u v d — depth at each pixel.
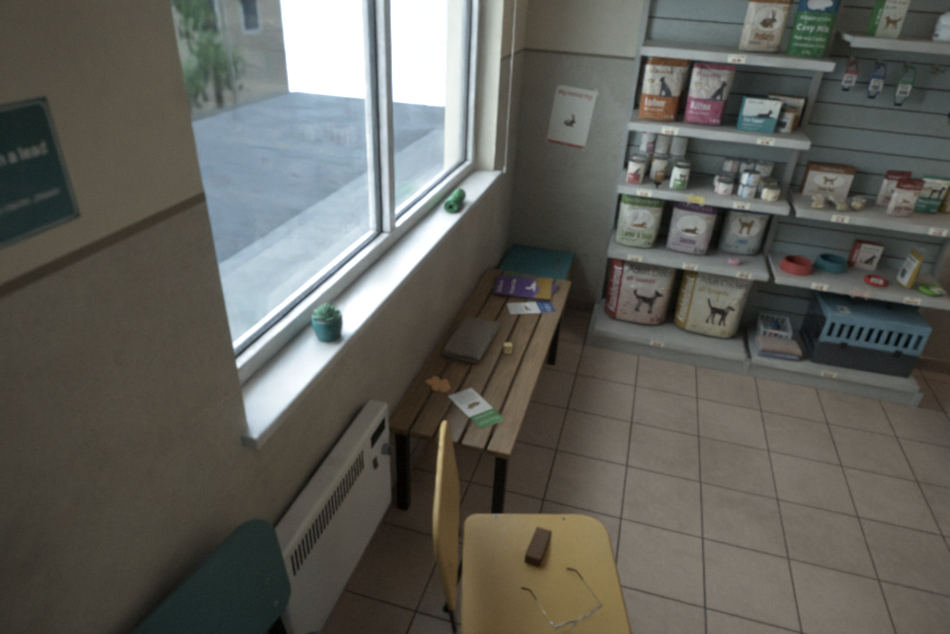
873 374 3.033
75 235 0.788
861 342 2.983
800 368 3.075
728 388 3.079
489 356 2.411
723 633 1.918
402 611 1.934
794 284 2.931
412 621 1.908
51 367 0.787
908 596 2.064
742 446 2.699
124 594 0.994
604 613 1.458
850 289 2.870
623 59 2.997
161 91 0.882
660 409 2.903
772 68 2.821
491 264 3.272
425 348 2.381
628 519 2.307
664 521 2.306
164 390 1.002
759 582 2.089
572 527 1.681
